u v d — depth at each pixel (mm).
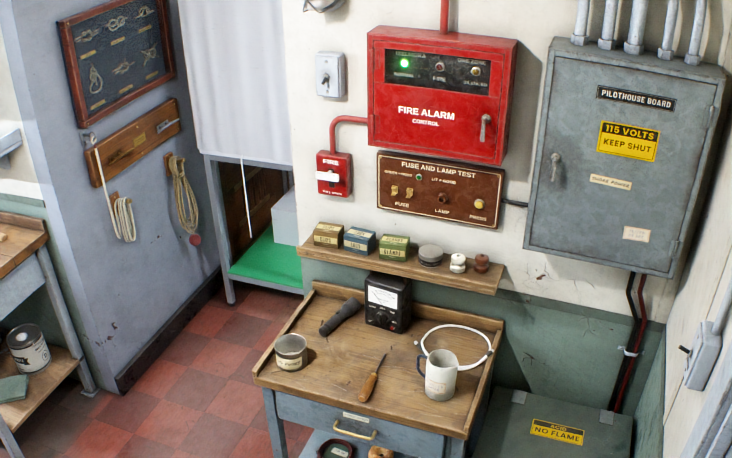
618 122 1341
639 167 1383
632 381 1875
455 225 1776
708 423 1010
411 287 1882
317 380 1778
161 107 2700
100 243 2578
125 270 2777
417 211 1766
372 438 1729
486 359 1843
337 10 1521
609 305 1752
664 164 1357
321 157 1750
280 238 3483
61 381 2693
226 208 3574
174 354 3143
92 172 2399
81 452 2640
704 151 1305
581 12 1286
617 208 1460
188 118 2965
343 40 1564
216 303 3466
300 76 1664
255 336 3251
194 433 2743
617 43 1344
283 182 4155
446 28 1426
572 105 1356
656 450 1448
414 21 1476
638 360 1824
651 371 1802
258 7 2365
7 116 2118
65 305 2631
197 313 3398
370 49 1469
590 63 1288
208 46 2537
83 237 2470
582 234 1531
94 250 2551
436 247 1794
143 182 2761
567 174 1456
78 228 2430
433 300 1956
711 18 1231
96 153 2358
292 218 3375
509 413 1869
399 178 1724
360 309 2025
